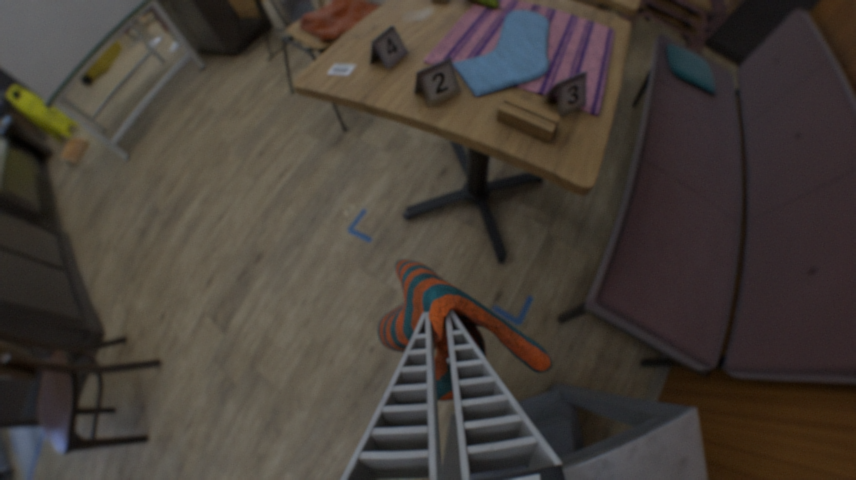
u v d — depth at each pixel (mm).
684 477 265
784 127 501
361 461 99
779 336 369
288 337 1115
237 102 1667
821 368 253
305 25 1096
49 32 769
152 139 1726
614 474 289
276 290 1187
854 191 269
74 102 2736
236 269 1241
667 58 868
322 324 1122
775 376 352
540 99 462
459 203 1234
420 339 157
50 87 923
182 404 1042
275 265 1226
